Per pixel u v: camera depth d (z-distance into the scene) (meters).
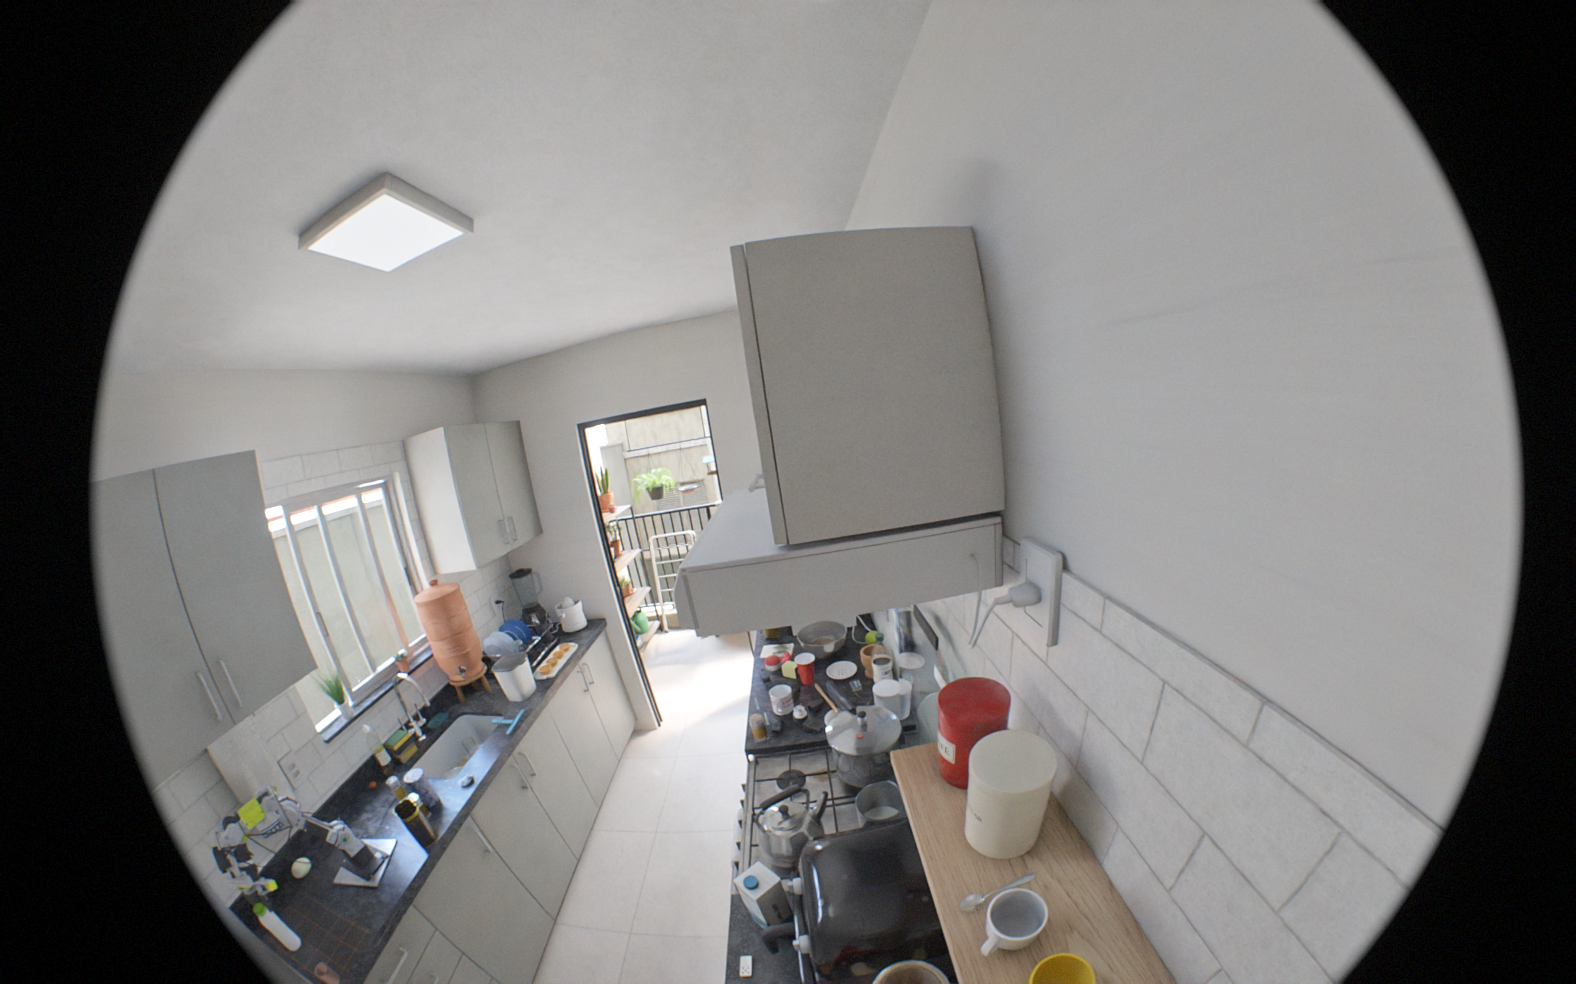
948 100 0.454
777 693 1.564
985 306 0.535
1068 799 0.434
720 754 2.466
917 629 1.215
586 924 1.278
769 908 0.670
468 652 1.626
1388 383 0.092
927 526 0.607
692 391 2.331
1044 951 0.266
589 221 0.934
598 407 2.315
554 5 0.281
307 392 1.042
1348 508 0.128
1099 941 0.253
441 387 1.938
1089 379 0.365
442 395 1.947
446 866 0.846
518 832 1.257
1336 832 0.094
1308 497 0.156
